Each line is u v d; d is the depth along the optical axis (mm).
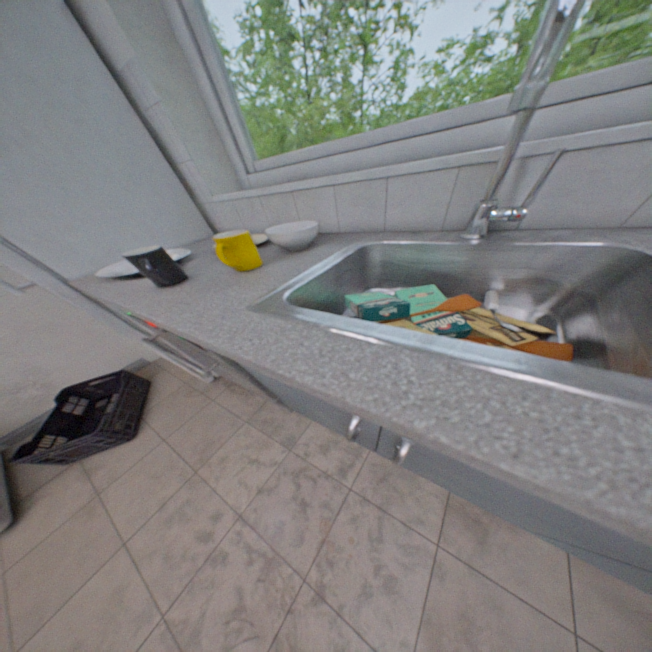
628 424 131
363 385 182
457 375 177
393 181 479
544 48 167
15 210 526
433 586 561
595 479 112
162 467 915
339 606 557
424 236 494
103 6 476
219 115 675
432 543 624
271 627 545
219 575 633
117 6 481
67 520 805
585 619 493
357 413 189
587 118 380
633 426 130
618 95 351
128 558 692
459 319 377
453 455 151
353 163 608
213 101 650
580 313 367
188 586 624
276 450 905
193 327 306
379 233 570
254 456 898
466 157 392
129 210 690
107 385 1257
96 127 577
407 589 563
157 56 555
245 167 792
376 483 761
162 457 951
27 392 1099
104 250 679
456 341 206
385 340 220
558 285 401
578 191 364
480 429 141
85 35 514
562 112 387
